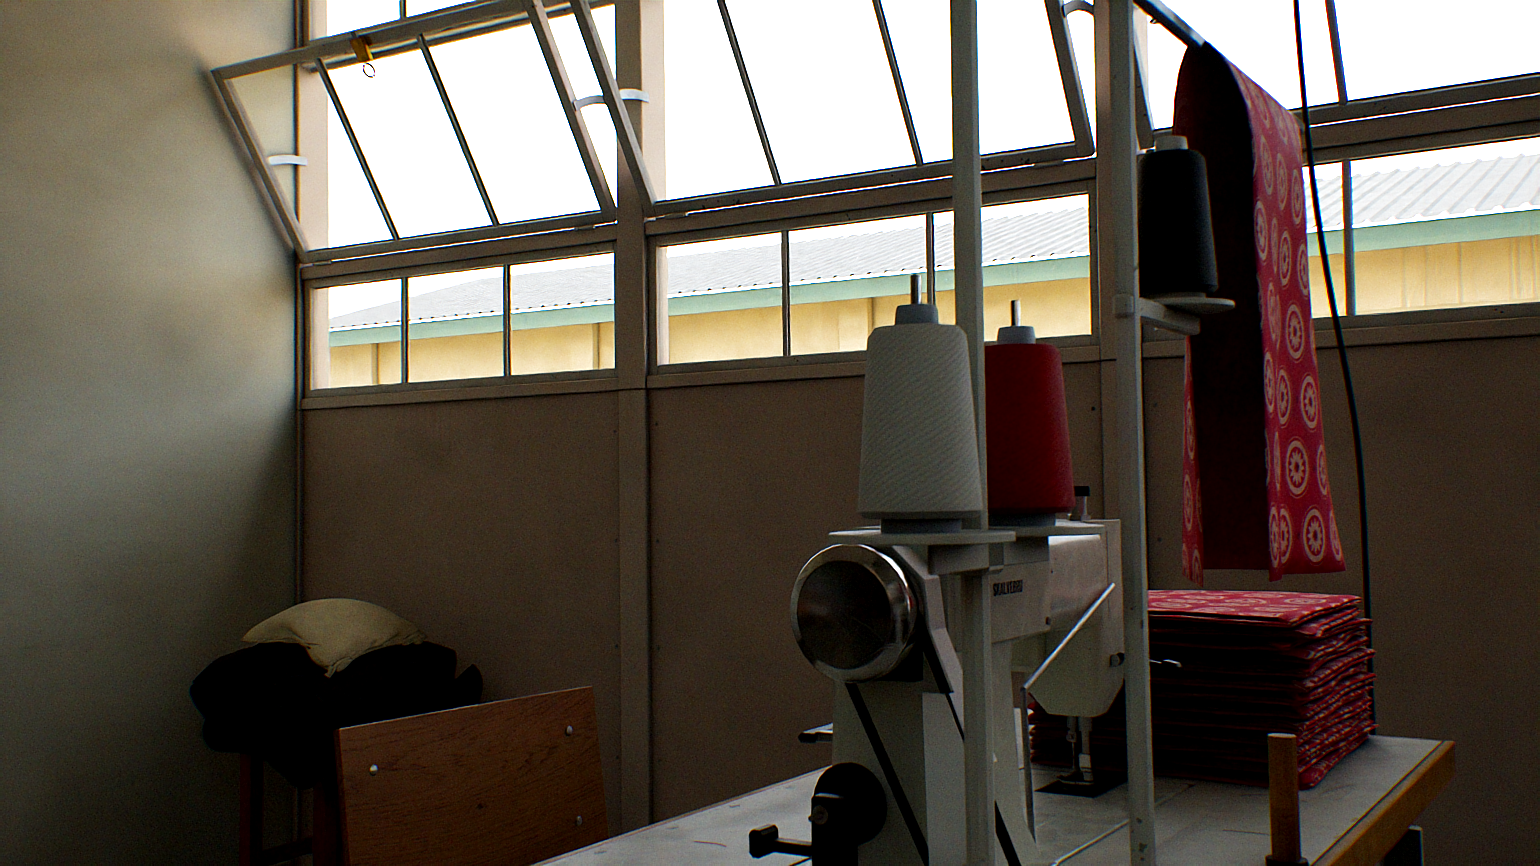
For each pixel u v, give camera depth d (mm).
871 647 1071
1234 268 1263
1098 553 1416
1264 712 1485
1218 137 1226
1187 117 1137
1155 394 2858
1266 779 1481
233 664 3493
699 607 3409
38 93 3537
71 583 3561
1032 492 840
